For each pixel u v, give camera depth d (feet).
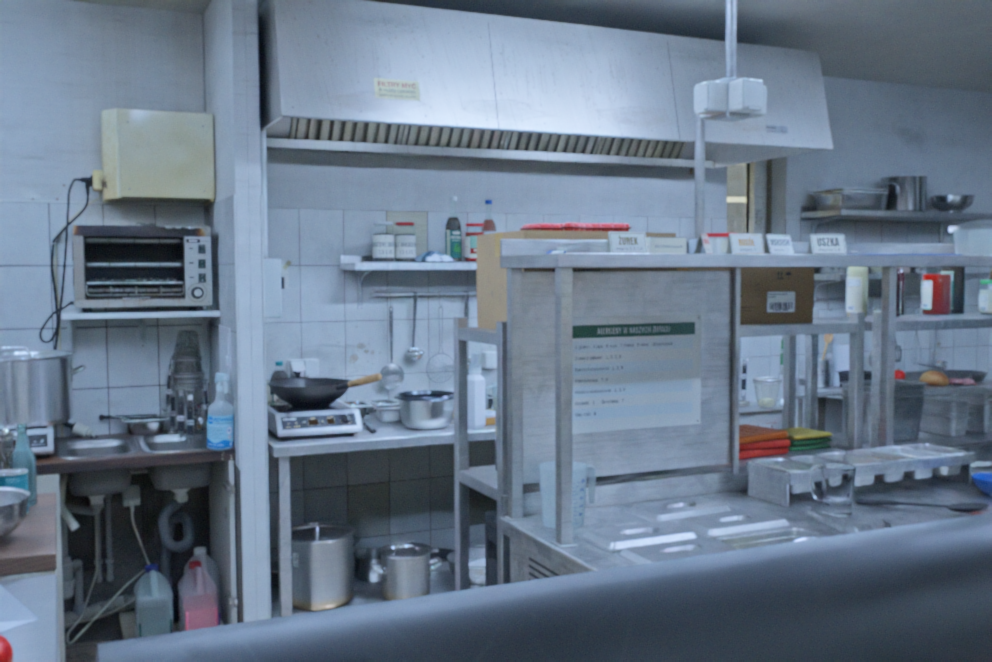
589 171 16.120
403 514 15.104
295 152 14.139
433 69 11.806
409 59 11.700
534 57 12.410
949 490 9.029
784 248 8.341
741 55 13.793
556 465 7.261
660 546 7.049
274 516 14.290
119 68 13.123
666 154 16.284
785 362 10.632
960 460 9.173
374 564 13.351
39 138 12.777
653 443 8.586
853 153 18.392
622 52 12.974
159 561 13.668
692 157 16.557
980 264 8.818
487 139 14.894
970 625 0.480
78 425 12.945
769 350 17.821
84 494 11.716
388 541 15.029
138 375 13.419
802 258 7.985
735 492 8.988
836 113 18.174
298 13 11.232
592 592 0.428
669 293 8.569
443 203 15.108
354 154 14.495
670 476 8.868
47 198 12.853
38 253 12.832
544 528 7.751
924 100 19.049
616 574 0.450
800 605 0.450
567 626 0.407
